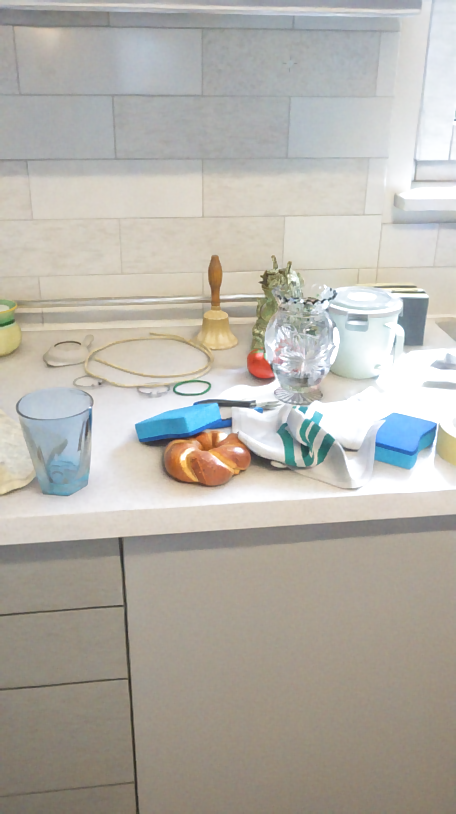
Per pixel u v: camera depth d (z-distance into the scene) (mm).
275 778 1101
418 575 962
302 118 1263
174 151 1259
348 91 1254
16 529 819
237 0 913
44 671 953
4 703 967
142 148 1250
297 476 897
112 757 1038
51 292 1336
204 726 1035
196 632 958
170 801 1095
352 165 1309
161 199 1291
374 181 1326
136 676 978
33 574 884
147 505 835
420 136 1398
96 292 1347
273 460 898
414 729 1091
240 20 1185
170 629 950
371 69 1243
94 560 887
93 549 880
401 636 1006
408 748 1108
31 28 1151
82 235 1300
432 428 961
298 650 994
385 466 921
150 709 1008
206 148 1264
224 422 1007
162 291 1363
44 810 1066
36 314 1351
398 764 1121
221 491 864
